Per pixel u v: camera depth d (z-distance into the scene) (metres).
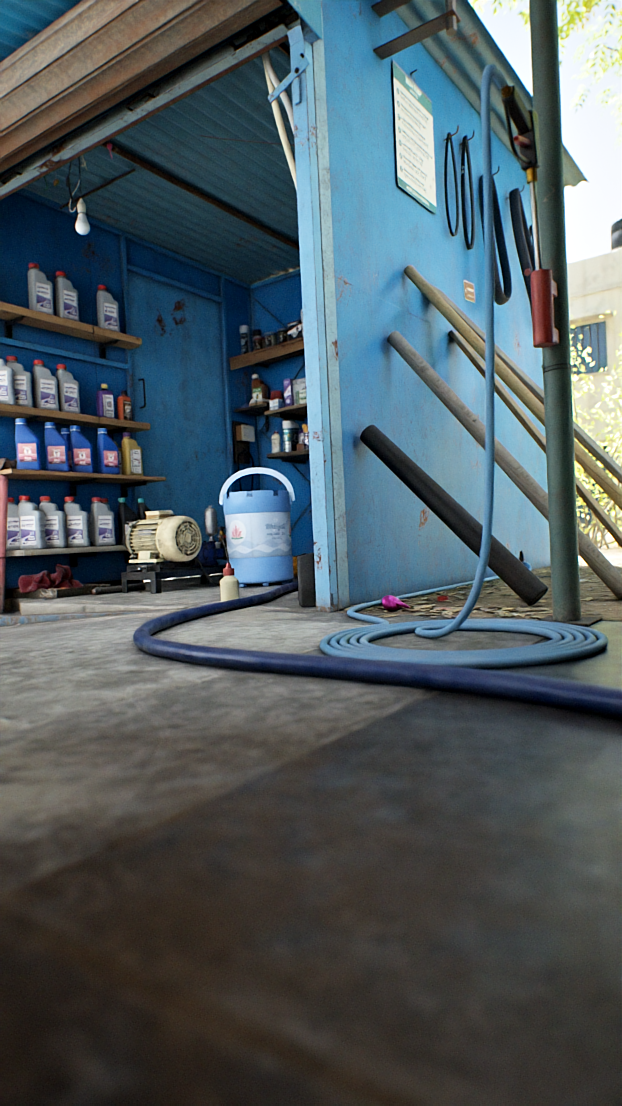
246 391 4.926
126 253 4.094
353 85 2.233
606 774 0.610
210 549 3.546
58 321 3.529
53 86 2.284
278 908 0.414
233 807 0.574
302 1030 0.311
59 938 0.399
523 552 3.404
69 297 3.628
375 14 2.360
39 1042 0.312
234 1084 0.282
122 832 0.538
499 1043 0.298
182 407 4.437
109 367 3.972
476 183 3.042
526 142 1.410
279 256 4.557
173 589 3.362
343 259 2.158
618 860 0.454
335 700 0.931
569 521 1.543
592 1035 0.300
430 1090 0.274
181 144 3.257
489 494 1.271
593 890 0.418
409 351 2.300
